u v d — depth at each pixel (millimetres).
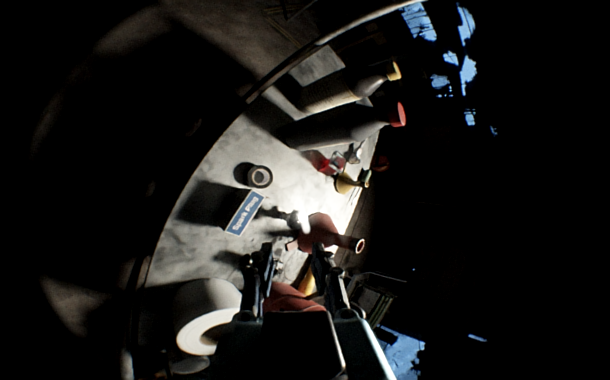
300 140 304
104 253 464
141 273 607
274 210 347
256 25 721
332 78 237
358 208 2187
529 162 1091
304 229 399
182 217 221
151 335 156
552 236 1868
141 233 623
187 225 228
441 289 2260
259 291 125
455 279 2179
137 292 570
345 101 280
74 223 349
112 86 345
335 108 226
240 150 274
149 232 655
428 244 2934
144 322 155
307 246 404
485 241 2094
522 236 2398
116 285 485
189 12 356
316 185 428
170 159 695
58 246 263
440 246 2744
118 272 509
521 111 1017
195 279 238
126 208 562
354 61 1772
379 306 1550
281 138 330
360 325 64
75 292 278
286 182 358
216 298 200
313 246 182
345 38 1566
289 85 314
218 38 607
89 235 410
